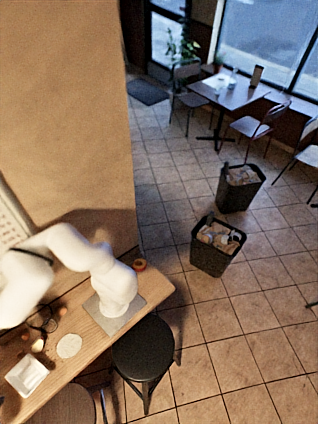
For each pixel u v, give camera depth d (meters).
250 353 2.025
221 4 3.452
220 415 1.798
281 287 2.377
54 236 0.729
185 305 2.222
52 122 0.644
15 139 0.615
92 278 0.970
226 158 3.537
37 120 0.619
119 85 0.701
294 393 1.900
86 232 1.007
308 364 2.013
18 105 0.576
